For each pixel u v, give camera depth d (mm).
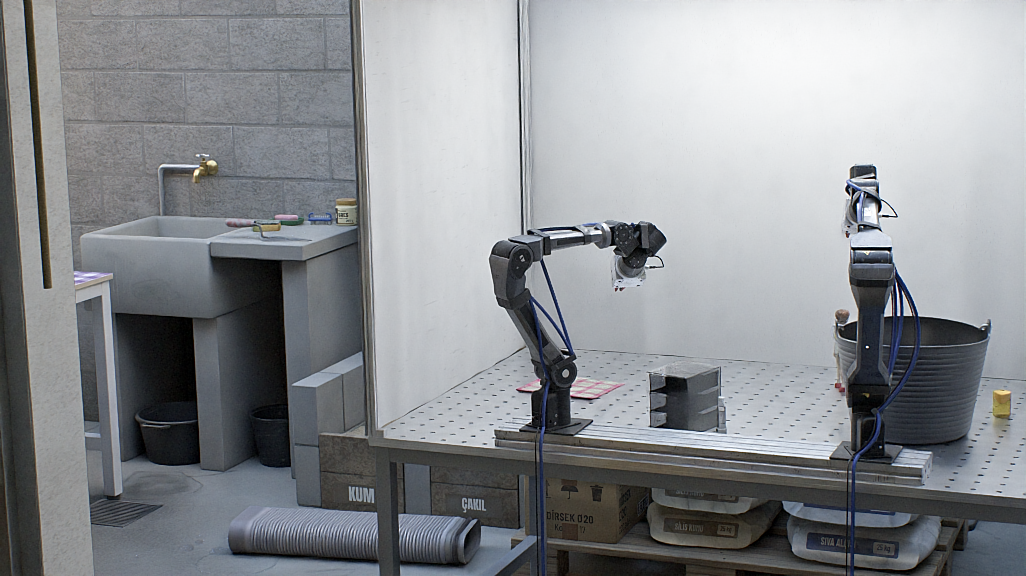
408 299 4242
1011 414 4142
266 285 6642
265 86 6623
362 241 3983
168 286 6341
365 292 4004
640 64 4684
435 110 4317
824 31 4484
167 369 6836
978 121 4377
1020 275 4406
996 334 4458
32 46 2874
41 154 2908
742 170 4632
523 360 4781
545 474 3923
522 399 4369
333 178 6585
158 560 5519
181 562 5496
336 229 6431
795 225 4598
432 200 4326
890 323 4133
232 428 6481
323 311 6296
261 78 6623
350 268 6477
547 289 4908
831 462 3668
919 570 4868
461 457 3996
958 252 4451
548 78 4794
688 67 4636
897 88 4439
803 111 4539
